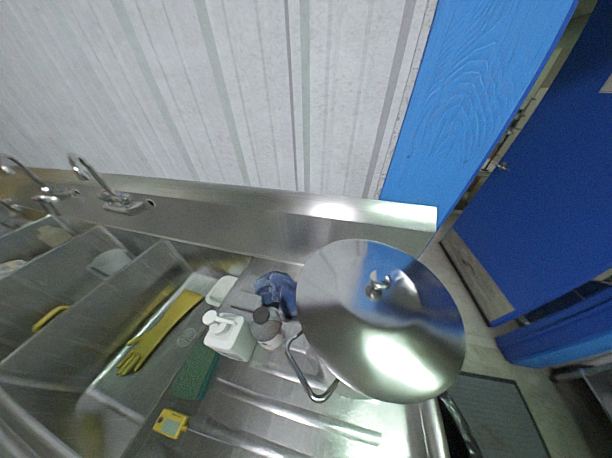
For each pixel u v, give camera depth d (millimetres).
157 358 625
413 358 194
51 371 442
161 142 531
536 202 960
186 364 363
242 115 422
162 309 777
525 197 1030
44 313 678
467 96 278
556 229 841
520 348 924
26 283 621
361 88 331
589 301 667
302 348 415
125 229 810
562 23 201
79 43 382
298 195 490
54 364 448
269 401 336
